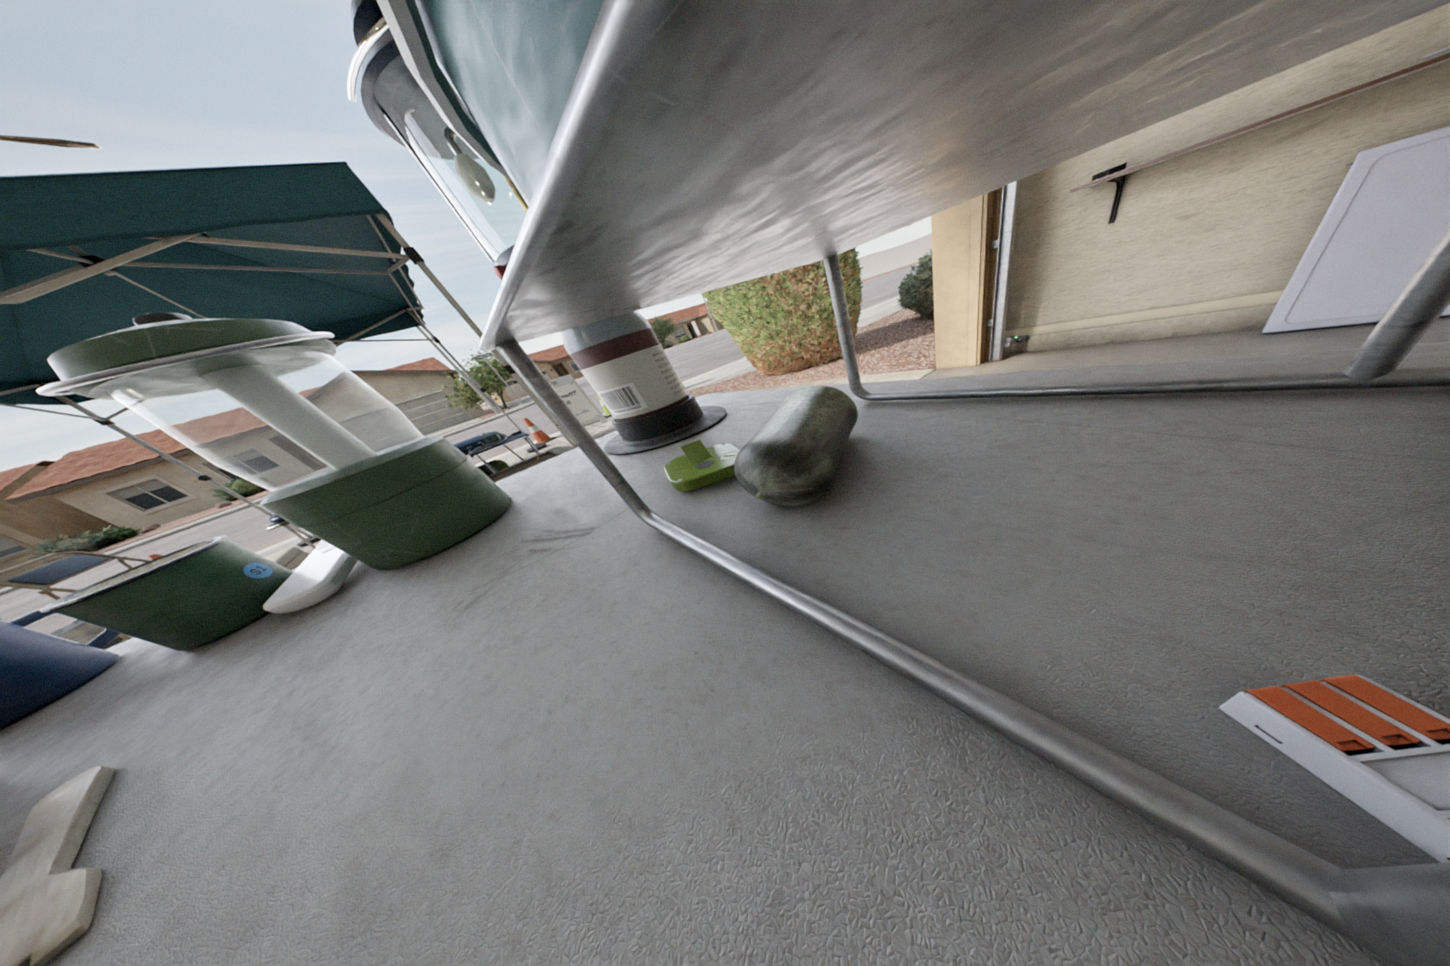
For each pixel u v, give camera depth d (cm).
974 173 11.3
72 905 10.1
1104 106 8.3
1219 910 5.2
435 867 8.6
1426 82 103.4
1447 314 116.2
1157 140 138.0
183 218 118.8
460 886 8.1
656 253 8.2
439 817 9.7
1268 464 12.0
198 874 10.2
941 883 6.1
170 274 208.4
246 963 8.0
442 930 7.5
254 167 123.6
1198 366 19.3
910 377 234.6
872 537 14.7
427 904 8.0
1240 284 147.8
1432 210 109.5
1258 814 5.8
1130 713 7.4
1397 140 110.9
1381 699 5.9
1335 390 14.4
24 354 213.3
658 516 20.8
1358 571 8.5
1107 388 18.8
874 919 6.0
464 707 12.9
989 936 5.5
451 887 8.2
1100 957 5.1
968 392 23.9
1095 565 10.6
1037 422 19.0
